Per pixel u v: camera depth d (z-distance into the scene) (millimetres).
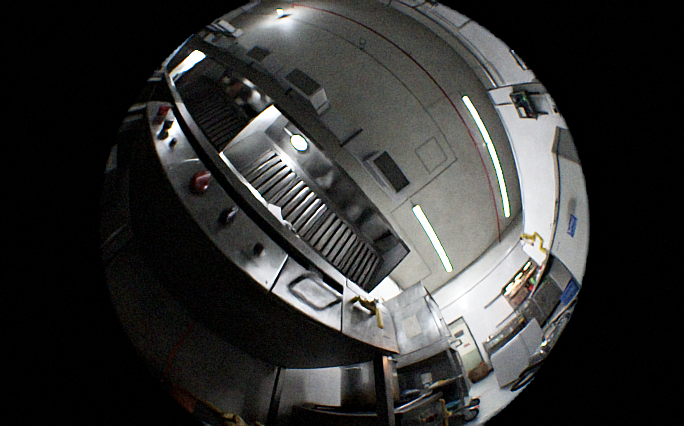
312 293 294
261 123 1246
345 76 1910
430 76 1587
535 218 894
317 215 1589
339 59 1703
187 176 176
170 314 283
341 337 287
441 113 2110
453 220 3116
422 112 2161
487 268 3087
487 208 2933
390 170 1649
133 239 198
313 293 297
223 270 208
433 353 713
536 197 760
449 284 3872
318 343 309
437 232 3259
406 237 3322
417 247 3438
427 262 3643
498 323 1747
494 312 2059
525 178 854
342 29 1197
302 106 2197
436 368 841
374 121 2326
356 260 1770
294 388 502
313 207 1579
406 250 1783
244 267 205
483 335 1876
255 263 229
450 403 329
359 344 308
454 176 2675
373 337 333
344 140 2173
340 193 1782
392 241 2048
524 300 1433
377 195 2933
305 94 1261
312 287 307
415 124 2291
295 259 371
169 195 147
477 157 2416
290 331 285
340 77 1922
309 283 309
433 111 2118
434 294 4044
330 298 327
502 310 1885
